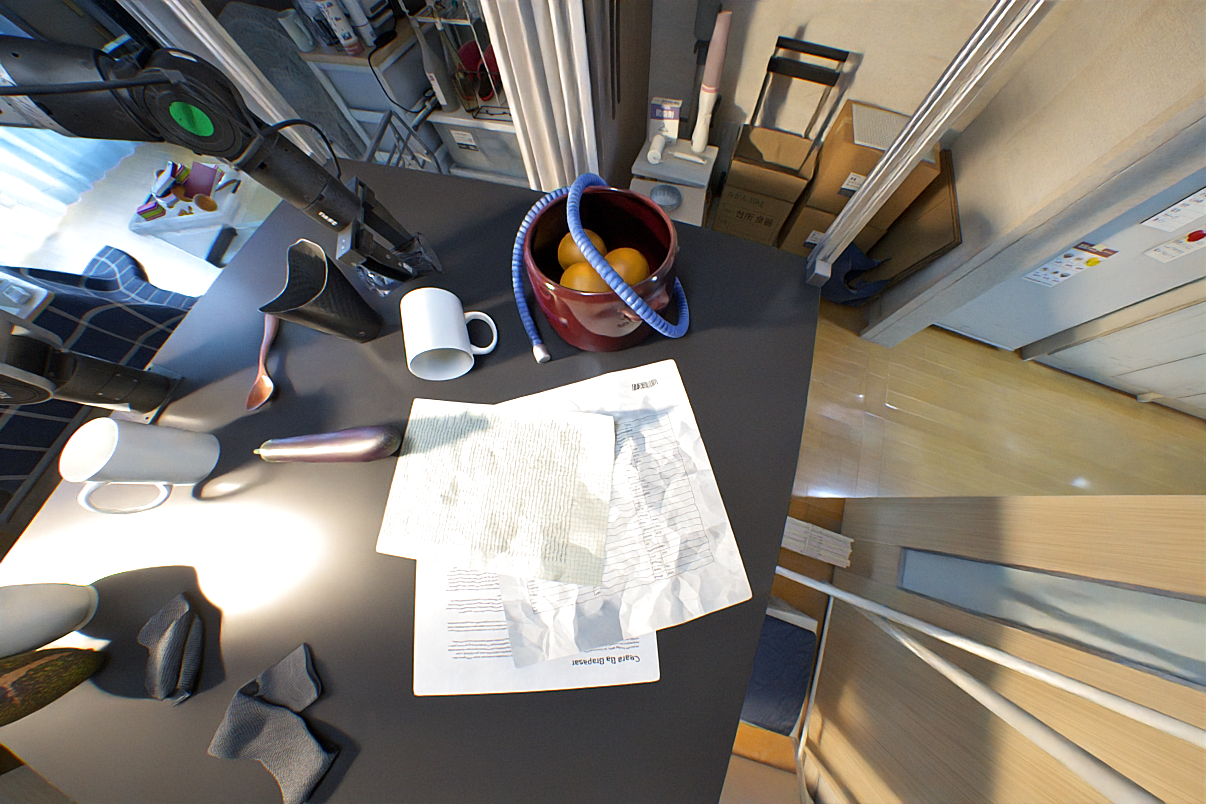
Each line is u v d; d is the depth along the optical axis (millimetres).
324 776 277
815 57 964
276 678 298
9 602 263
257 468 372
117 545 343
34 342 296
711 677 306
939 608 624
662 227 359
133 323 1112
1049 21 711
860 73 960
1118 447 1122
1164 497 364
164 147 1781
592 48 733
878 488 1093
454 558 341
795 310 432
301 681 295
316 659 309
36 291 943
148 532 348
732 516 354
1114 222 699
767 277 449
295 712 291
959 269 839
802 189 1084
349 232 322
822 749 775
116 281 1390
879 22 836
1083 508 445
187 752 280
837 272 1186
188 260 1466
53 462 630
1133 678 342
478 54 1132
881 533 859
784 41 889
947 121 241
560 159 993
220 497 361
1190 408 1135
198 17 345
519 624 320
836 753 730
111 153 1689
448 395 399
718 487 363
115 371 352
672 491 362
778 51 984
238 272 470
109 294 1338
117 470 289
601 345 386
